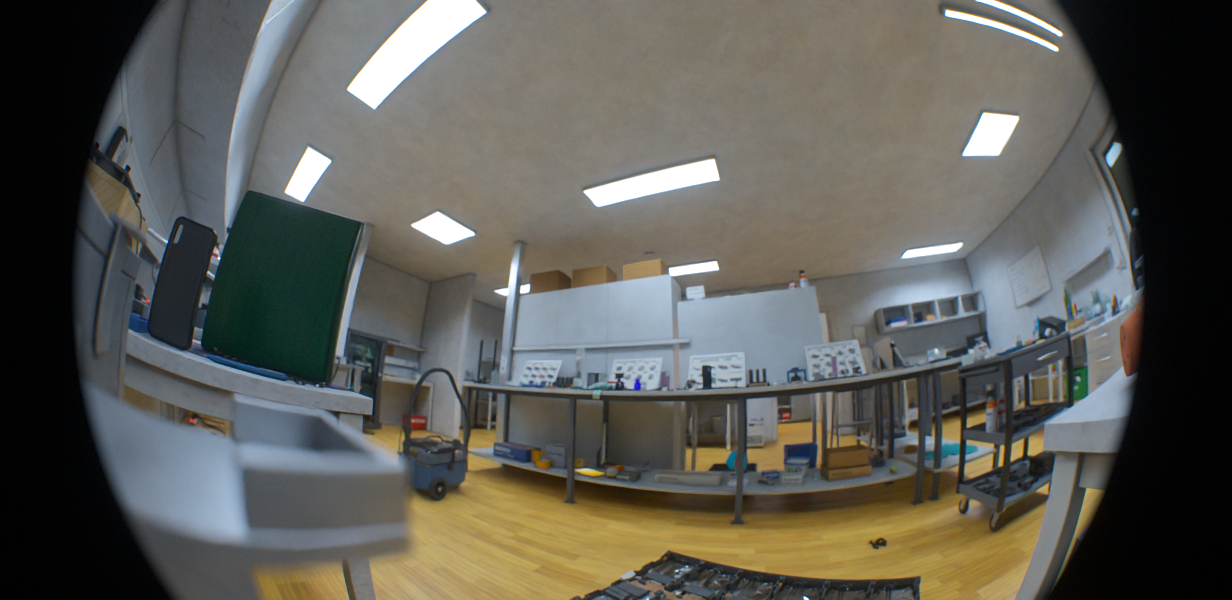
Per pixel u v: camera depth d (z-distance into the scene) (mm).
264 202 354
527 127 2097
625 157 2412
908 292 3833
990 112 992
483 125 2046
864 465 1383
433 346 4805
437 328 4885
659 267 3019
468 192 2841
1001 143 1154
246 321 309
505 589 827
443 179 2622
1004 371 570
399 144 2120
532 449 2507
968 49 713
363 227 496
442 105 1817
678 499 2055
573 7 1237
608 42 1453
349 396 340
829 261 4024
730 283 5046
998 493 447
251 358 305
